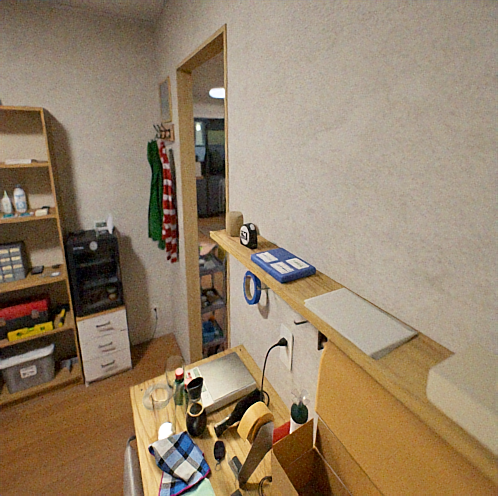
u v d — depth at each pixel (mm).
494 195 447
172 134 2170
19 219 2007
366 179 660
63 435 2030
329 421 645
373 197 648
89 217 2481
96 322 2343
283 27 874
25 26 2038
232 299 1476
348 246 730
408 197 574
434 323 553
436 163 519
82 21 2190
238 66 1159
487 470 350
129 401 2289
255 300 1120
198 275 2339
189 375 1175
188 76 1991
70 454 1909
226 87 1268
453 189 499
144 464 895
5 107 1852
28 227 2275
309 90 800
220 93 5731
